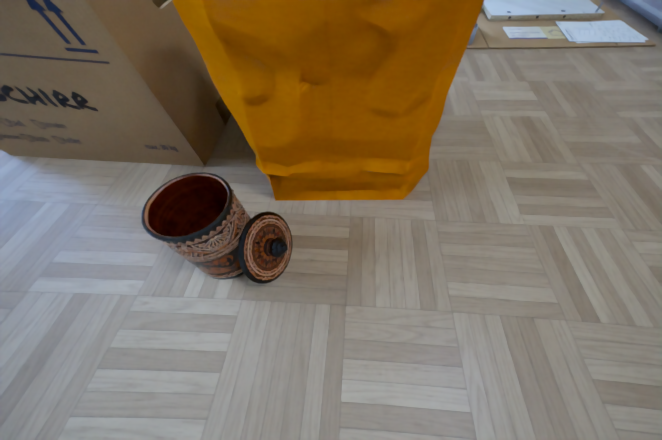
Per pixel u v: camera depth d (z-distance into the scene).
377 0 0.233
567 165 0.532
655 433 0.300
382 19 0.244
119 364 0.331
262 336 0.348
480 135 0.586
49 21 0.321
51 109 0.432
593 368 0.332
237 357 0.334
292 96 0.303
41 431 0.298
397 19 0.247
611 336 0.353
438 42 0.272
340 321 0.359
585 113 0.628
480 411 0.306
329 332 0.351
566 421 0.303
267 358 0.334
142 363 0.332
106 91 0.395
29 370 0.330
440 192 0.492
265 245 0.356
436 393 0.314
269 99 0.312
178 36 0.443
